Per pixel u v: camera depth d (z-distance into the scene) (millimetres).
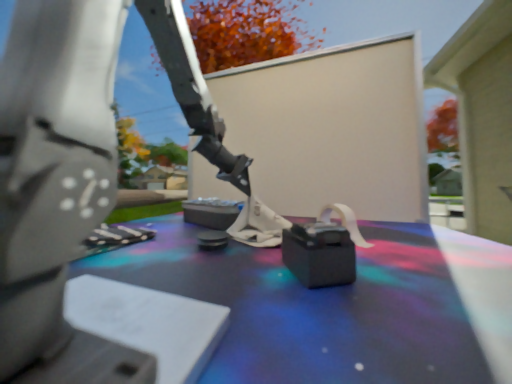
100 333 140
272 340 154
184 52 284
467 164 2506
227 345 149
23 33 119
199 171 1044
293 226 298
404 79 758
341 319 180
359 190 786
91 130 131
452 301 210
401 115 754
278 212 889
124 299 183
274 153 913
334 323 175
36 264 96
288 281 253
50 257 102
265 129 935
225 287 237
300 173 867
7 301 91
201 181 1035
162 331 143
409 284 247
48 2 120
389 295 221
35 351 101
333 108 838
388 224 674
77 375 100
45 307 105
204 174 1032
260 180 927
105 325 149
